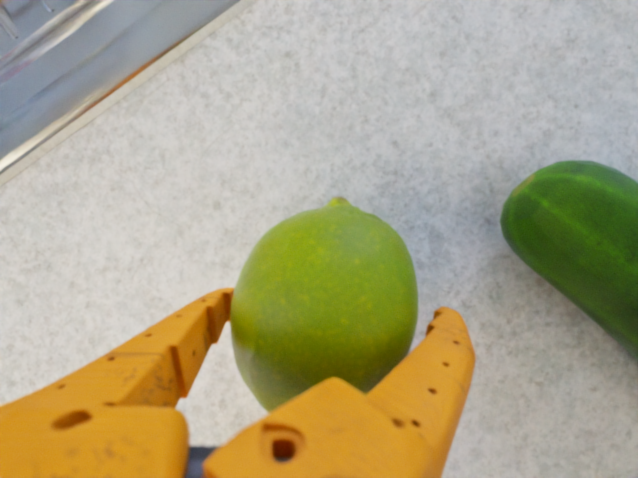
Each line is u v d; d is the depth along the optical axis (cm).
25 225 14.1
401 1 13.2
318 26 13.4
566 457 13.3
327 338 7.3
